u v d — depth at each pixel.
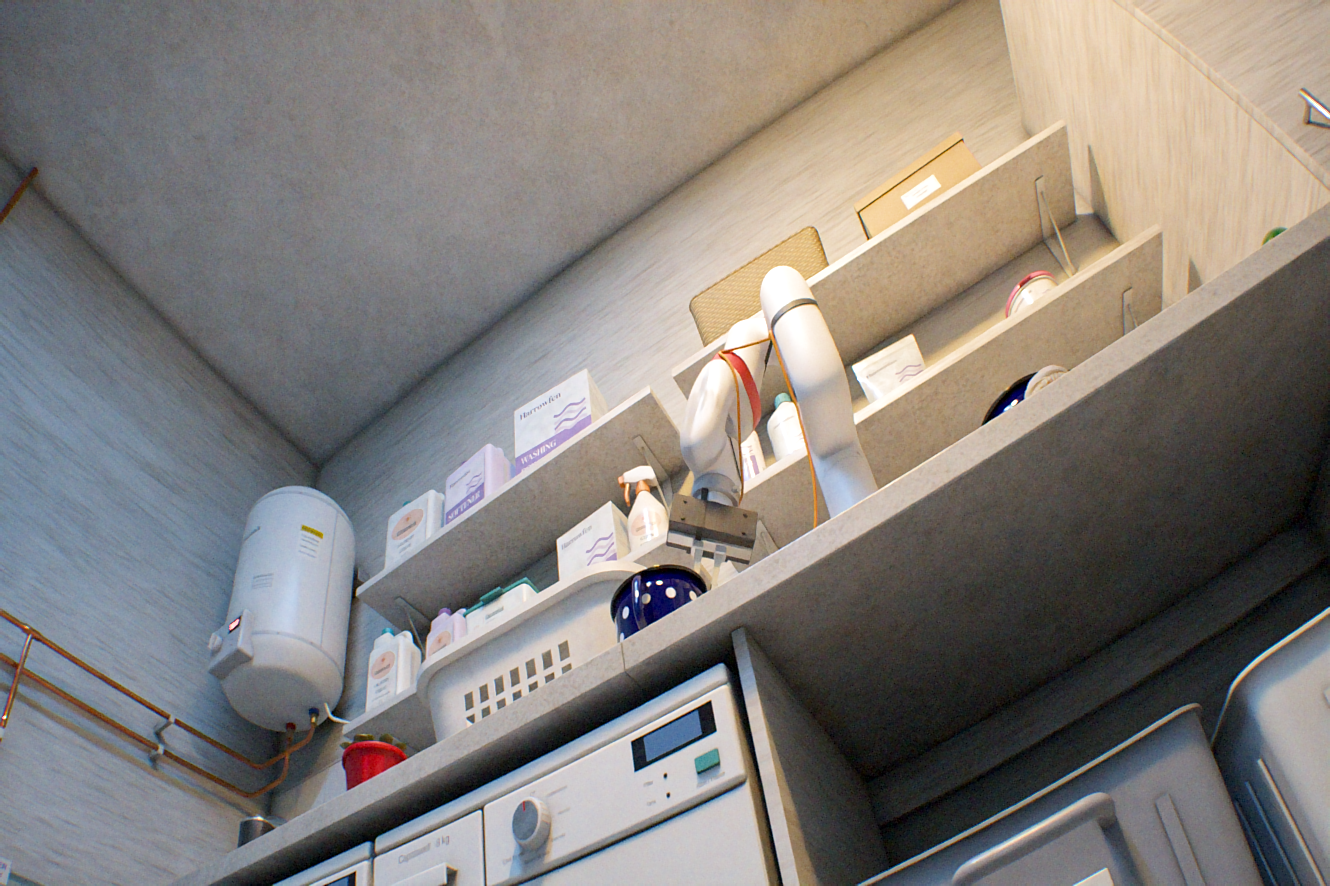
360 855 1.007
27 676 1.494
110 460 1.996
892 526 0.831
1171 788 0.601
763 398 1.827
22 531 1.640
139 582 1.966
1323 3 0.890
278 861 1.097
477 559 1.984
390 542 2.098
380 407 2.860
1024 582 0.978
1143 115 1.213
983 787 1.222
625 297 2.392
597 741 0.902
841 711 1.095
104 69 1.826
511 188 2.422
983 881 0.653
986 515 0.858
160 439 2.217
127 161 2.015
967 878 0.620
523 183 2.420
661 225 2.483
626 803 0.839
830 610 0.913
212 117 2.018
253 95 2.016
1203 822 0.574
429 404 2.716
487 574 2.029
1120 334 1.393
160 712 1.800
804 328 1.113
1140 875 0.585
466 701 1.734
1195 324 0.728
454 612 2.104
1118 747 0.636
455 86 2.165
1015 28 1.624
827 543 0.849
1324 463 0.979
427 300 2.615
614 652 0.929
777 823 0.757
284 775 1.986
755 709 0.832
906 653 1.026
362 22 1.975
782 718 0.902
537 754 0.999
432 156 2.289
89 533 1.848
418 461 2.577
